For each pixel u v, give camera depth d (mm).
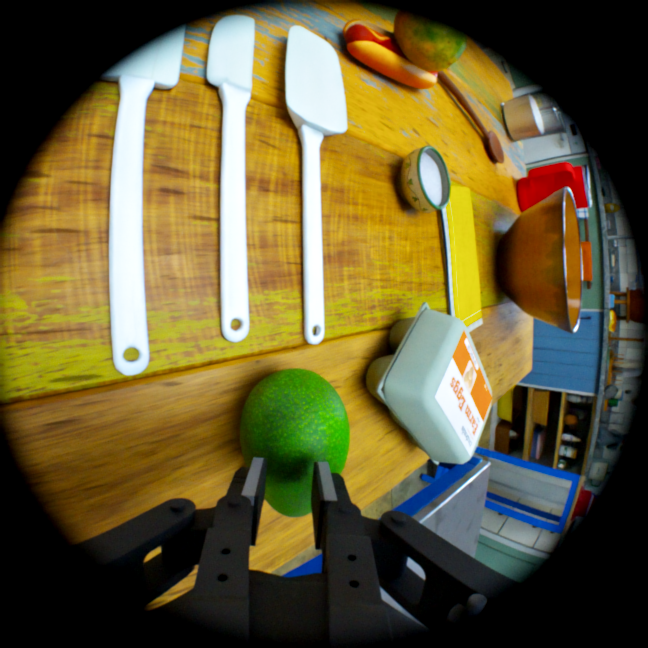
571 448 1970
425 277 337
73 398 136
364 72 261
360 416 275
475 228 426
